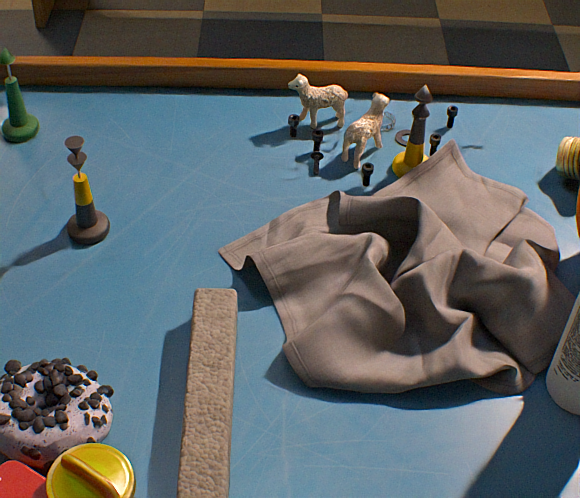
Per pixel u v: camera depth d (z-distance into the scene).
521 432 0.604
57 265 0.695
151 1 2.353
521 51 2.248
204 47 2.213
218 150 0.791
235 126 0.814
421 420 0.609
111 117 0.819
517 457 0.590
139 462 0.581
